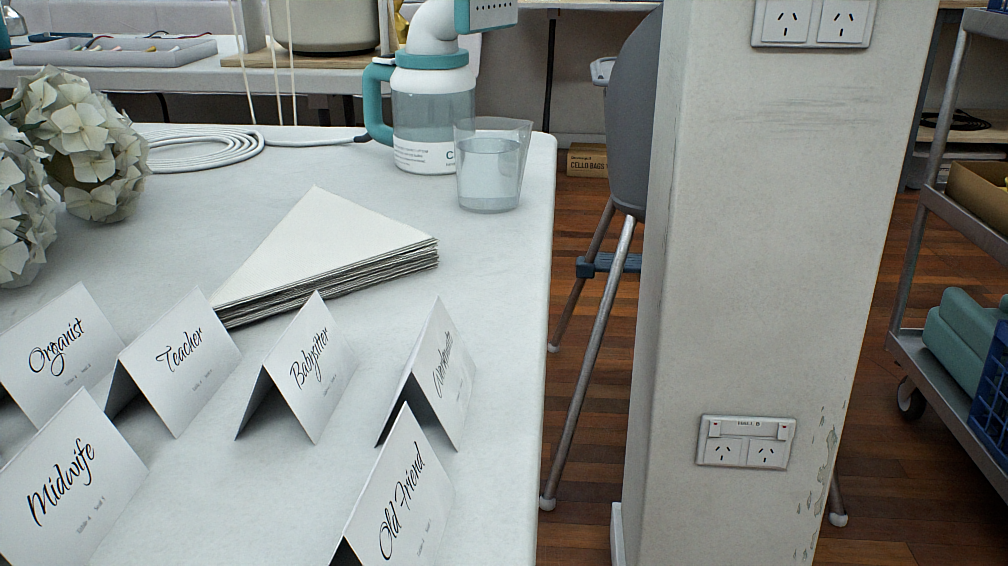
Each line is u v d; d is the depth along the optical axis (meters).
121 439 0.374
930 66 2.971
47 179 0.726
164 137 0.981
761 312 0.896
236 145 0.943
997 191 1.391
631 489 1.166
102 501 0.349
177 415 0.415
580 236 2.727
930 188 1.553
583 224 2.839
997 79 3.555
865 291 0.875
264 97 3.853
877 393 1.803
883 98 0.785
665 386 0.948
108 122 0.661
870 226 0.843
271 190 0.801
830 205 0.837
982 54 3.515
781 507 1.012
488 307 0.553
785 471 0.988
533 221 0.717
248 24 1.582
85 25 2.972
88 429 0.357
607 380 1.852
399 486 0.323
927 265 2.499
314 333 0.442
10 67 1.514
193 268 0.615
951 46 3.511
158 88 1.503
